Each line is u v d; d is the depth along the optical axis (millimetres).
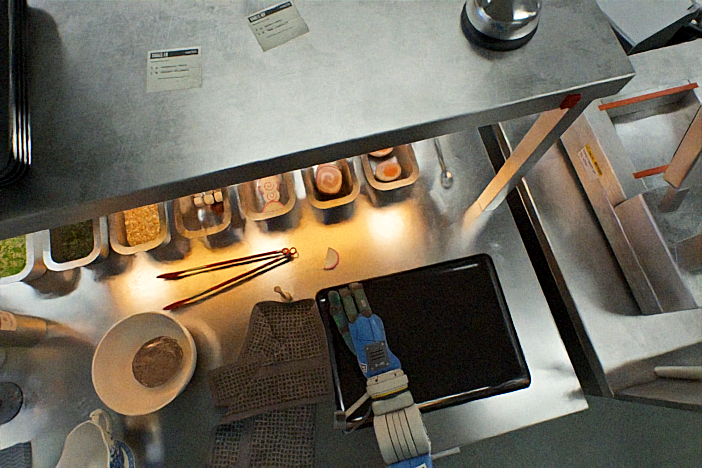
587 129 768
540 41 428
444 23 436
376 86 413
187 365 719
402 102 407
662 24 1392
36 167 388
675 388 633
